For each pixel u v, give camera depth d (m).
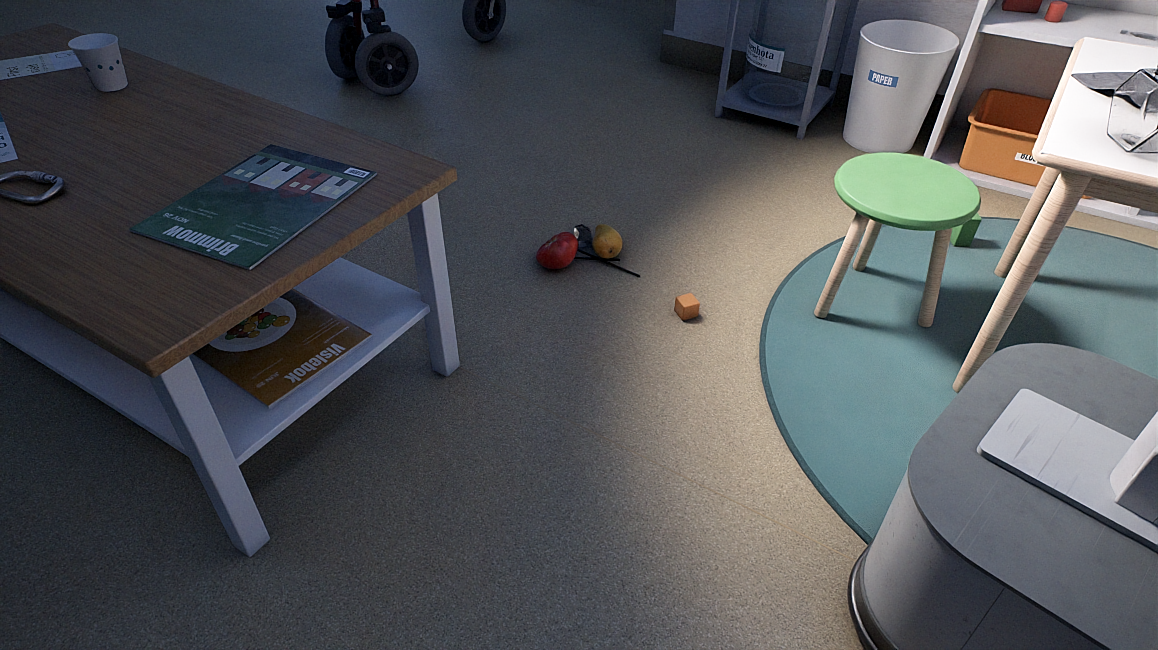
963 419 1.010
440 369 1.482
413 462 1.325
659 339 1.578
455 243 1.835
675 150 2.208
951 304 1.668
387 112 2.373
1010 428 0.986
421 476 1.302
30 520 1.233
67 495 1.269
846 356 1.537
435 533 1.216
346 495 1.271
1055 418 1.000
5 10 2.959
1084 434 0.980
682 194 2.022
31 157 1.214
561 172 2.104
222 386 1.217
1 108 1.340
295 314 1.342
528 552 1.192
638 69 2.656
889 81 2.052
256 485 1.285
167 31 2.846
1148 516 0.881
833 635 1.098
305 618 1.108
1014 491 0.922
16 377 1.474
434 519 1.236
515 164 2.135
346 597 1.132
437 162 1.226
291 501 1.261
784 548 1.204
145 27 2.870
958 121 2.272
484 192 2.017
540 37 2.876
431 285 1.339
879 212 1.405
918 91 2.059
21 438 1.360
